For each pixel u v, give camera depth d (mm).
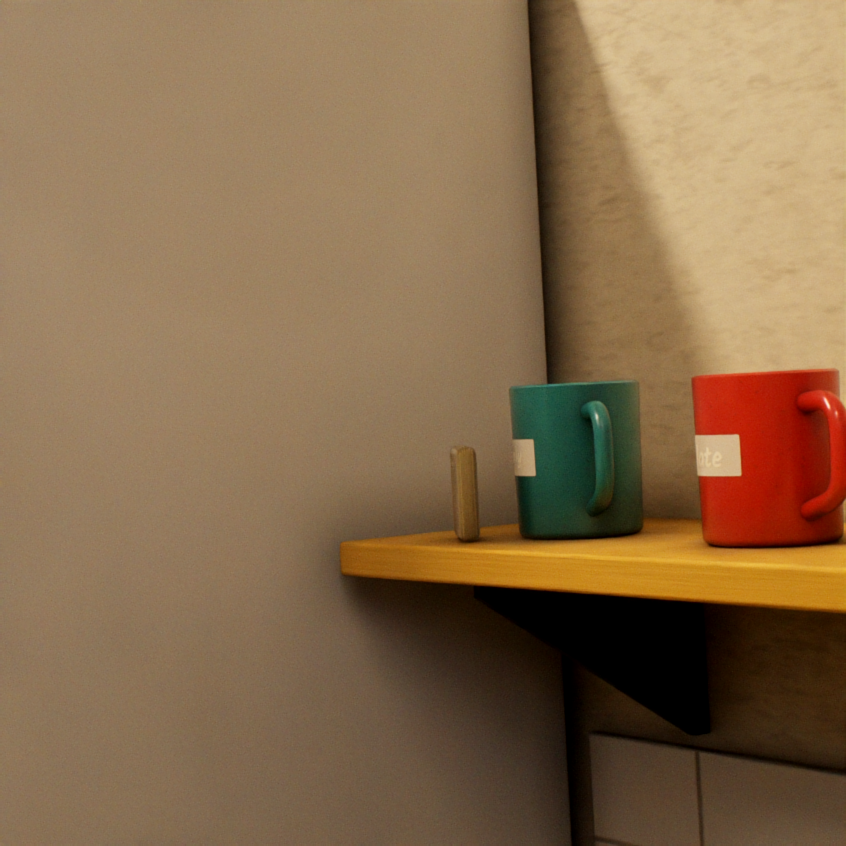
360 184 1301
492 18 1369
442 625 1331
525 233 1382
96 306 1185
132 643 1194
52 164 1170
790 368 1226
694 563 995
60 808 1163
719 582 981
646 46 1317
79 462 1176
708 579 987
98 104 1189
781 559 971
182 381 1218
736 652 1276
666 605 1277
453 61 1348
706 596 989
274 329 1259
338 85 1292
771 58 1226
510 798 1362
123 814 1187
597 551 1077
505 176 1373
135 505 1197
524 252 1381
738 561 973
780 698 1246
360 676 1291
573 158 1383
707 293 1282
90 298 1183
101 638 1182
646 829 1340
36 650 1157
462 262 1349
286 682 1257
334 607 1280
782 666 1243
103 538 1184
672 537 1147
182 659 1214
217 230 1236
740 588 969
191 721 1216
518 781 1367
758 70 1235
